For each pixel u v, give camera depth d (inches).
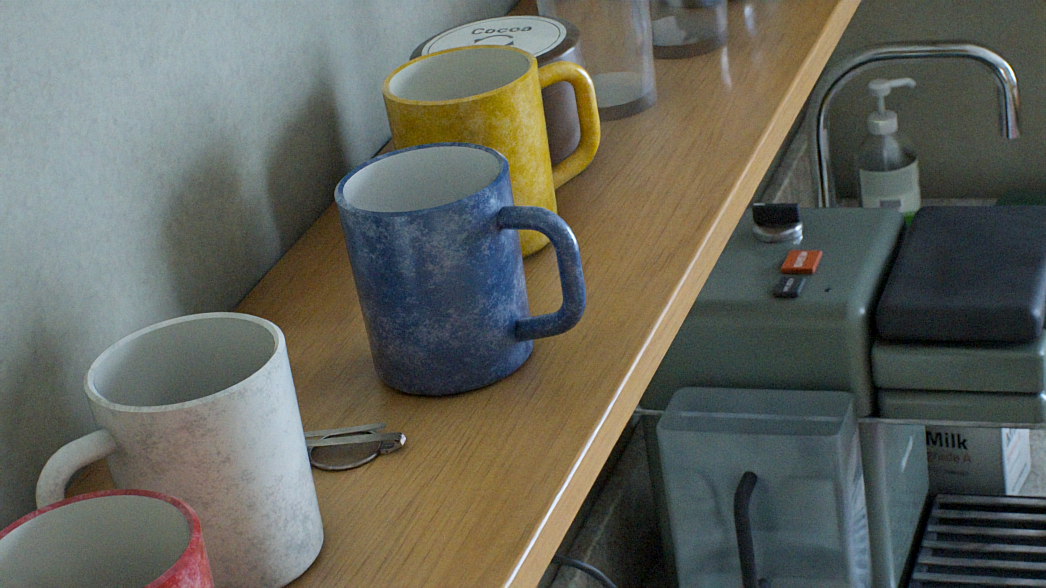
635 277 42.95
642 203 46.12
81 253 39.35
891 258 62.32
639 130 49.83
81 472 39.45
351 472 37.75
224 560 33.95
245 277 45.23
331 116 48.95
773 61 52.46
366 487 37.21
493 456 37.49
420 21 53.56
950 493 68.31
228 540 33.81
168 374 35.69
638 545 68.26
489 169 40.14
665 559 65.11
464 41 48.23
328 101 48.80
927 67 88.89
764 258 62.60
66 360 38.94
